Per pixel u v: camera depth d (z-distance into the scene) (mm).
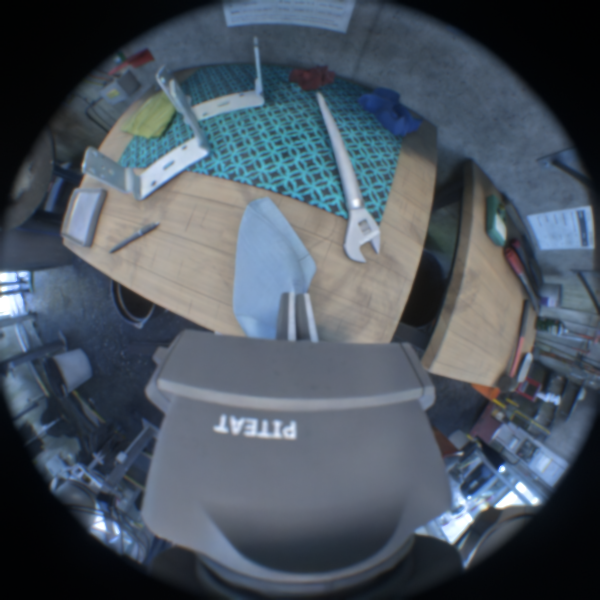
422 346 347
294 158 202
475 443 1147
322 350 56
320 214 221
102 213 176
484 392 1171
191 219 206
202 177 198
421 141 213
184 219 205
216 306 225
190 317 224
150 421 1148
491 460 1290
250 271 165
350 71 160
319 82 160
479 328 276
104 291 956
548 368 1136
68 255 461
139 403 1114
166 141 171
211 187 202
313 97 183
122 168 128
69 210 137
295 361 51
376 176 214
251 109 179
